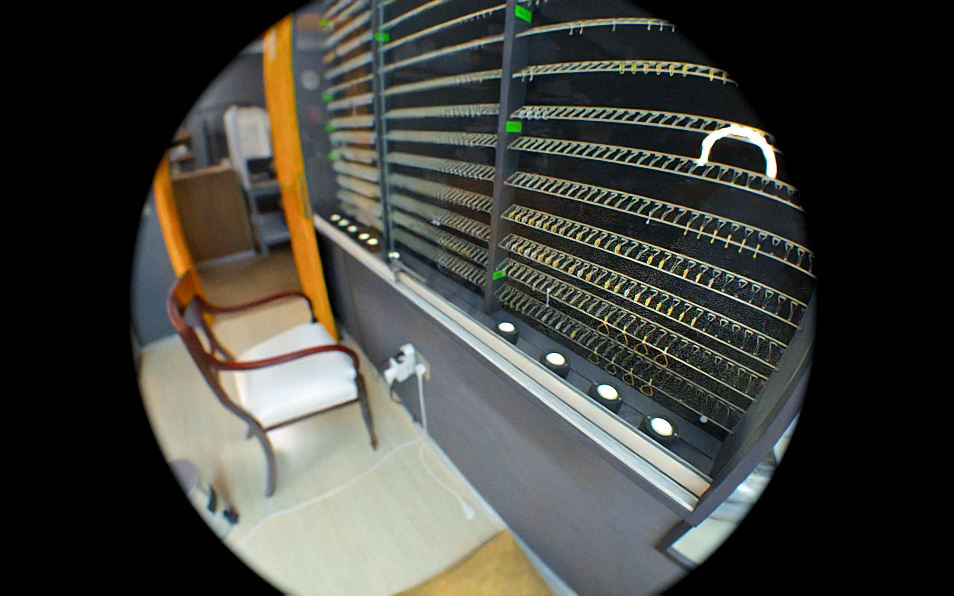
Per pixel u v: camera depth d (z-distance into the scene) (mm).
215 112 3573
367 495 1166
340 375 1106
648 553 578
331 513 1086
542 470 792
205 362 762
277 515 1046
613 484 608
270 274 2865
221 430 1341
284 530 1001
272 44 1292
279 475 1193
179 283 879
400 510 1126
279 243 3633
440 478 1256
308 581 858
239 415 892
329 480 1204
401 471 1272
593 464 638
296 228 1843
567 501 748
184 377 1605
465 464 1178
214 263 3025
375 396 1632
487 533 1069
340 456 1308
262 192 2879
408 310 1141
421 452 1359
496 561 900
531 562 936
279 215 3922
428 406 1287
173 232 1643
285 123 1327
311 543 978
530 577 865
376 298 1376
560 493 761
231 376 1663
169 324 1824
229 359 1142
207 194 2709
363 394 1140
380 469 1272
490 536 1060
